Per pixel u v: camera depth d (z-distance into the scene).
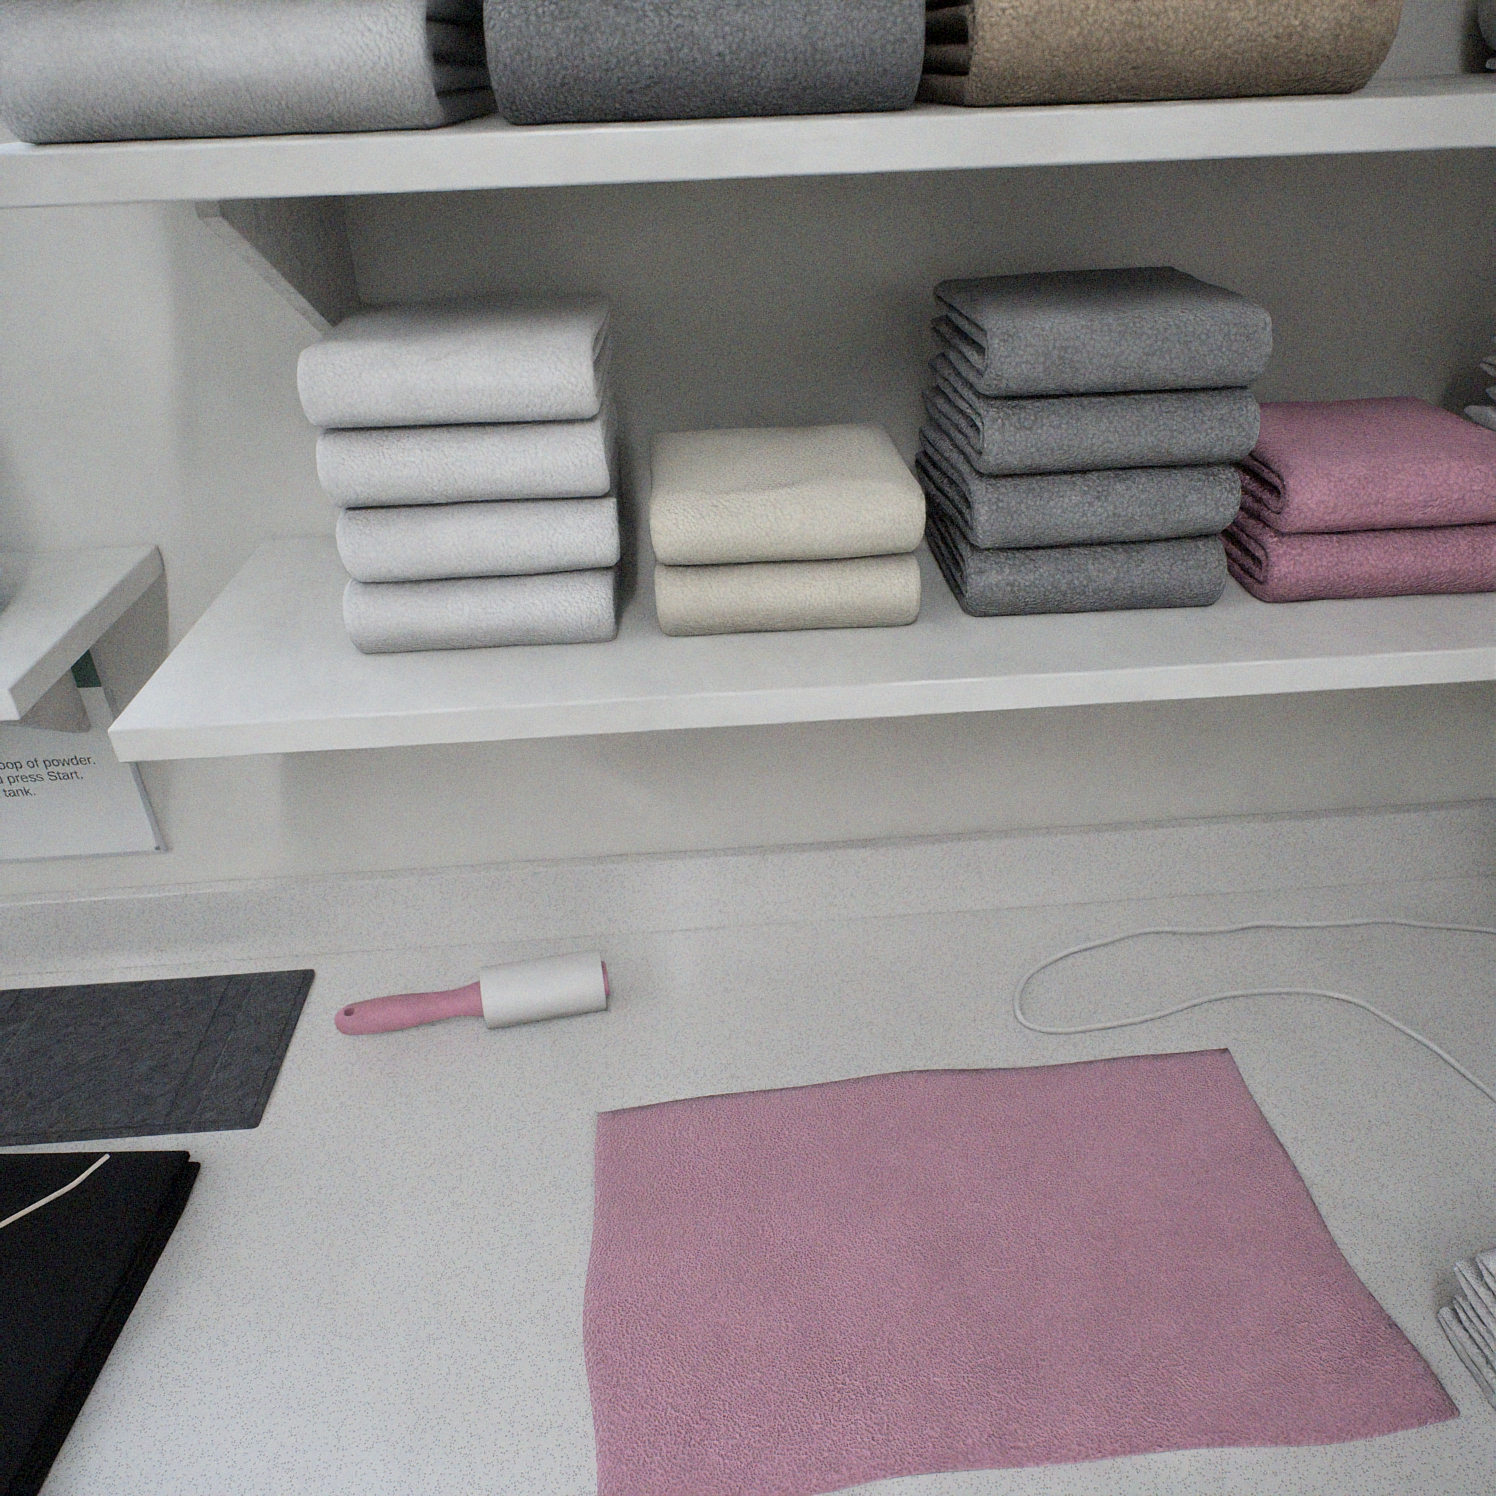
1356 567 0.712
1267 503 0.718
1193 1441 0.677
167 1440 0.701
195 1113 0.917
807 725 1.016
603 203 0.800
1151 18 0.534
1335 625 0.705
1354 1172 0.839
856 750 1.032
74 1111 0.923
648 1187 0.842
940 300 0.750
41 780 0.987
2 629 0.764
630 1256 0.793
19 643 0.744
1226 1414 0.689
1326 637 0.691
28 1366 0.707
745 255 0.823
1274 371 0.888
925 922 1.096
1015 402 0.664
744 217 0.811
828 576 0.699
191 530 0.895
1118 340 0.638
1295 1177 0.831
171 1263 0.806
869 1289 0.768
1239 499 0.692
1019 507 0.682
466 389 0.627
